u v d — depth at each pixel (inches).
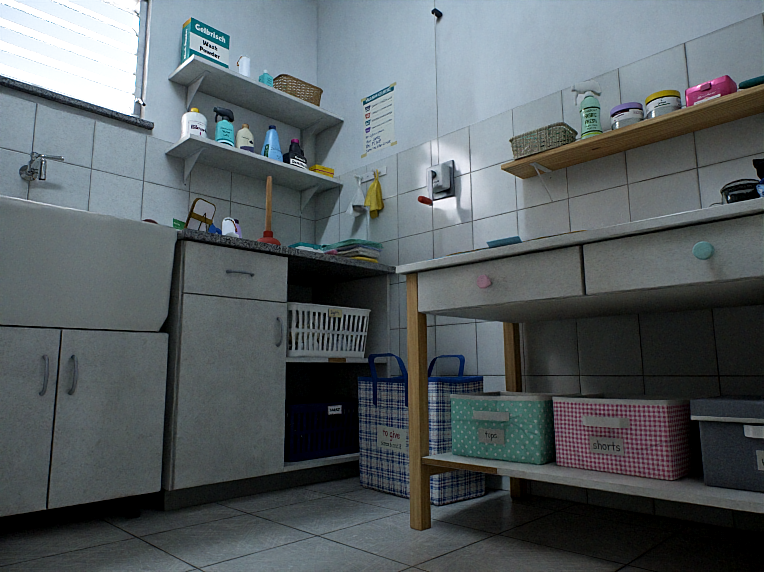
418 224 93.37
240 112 104.38
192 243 70.31
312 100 107.43
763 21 60.36
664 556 49.28
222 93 99.35
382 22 105.89
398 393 74.67
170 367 68.45
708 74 63.73
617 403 48.94
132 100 92.17
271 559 49.31
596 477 46.91
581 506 67.44
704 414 43.36
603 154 70.78
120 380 62.49
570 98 75.82
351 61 111.40
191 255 70.02
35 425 56.16
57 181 80.28
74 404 58.90
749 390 57.68
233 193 100.96
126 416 62.50
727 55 62.53
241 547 52.75
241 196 102.09
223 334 71.86
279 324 78.22
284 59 113.52
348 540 54.66
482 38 88.16
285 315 79.13
